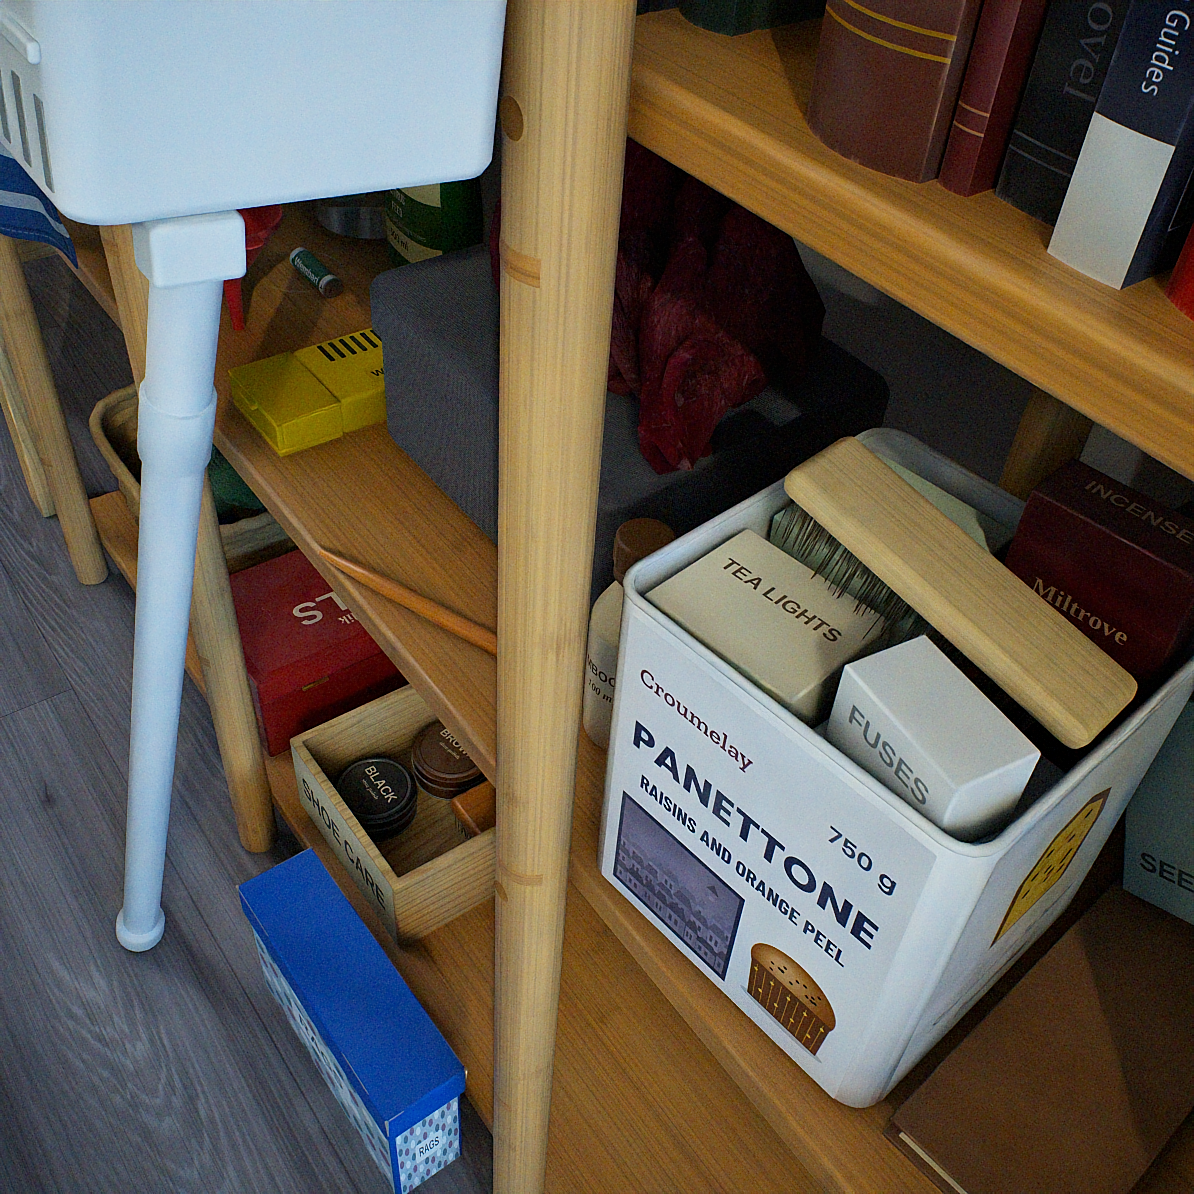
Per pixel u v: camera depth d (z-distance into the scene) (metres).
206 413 0.479
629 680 0.412
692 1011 0.463
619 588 0.496
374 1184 0.810
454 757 0.954
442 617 0.590
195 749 1.063
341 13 0.238
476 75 0.263
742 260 0.514
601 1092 0.803
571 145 0.284
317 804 0.907
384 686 1.017
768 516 0.440
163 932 0.928
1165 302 0.221
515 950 0.523
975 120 0.239
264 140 0.244
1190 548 0.371
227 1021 0.886
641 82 0.288
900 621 0.409
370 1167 0.818
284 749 0.988
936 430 0.772
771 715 0.361
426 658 0.581
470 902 0.889
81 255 0.832
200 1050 0.869
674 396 0.509
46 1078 0.849
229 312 0.769
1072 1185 0.406
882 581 0.379
